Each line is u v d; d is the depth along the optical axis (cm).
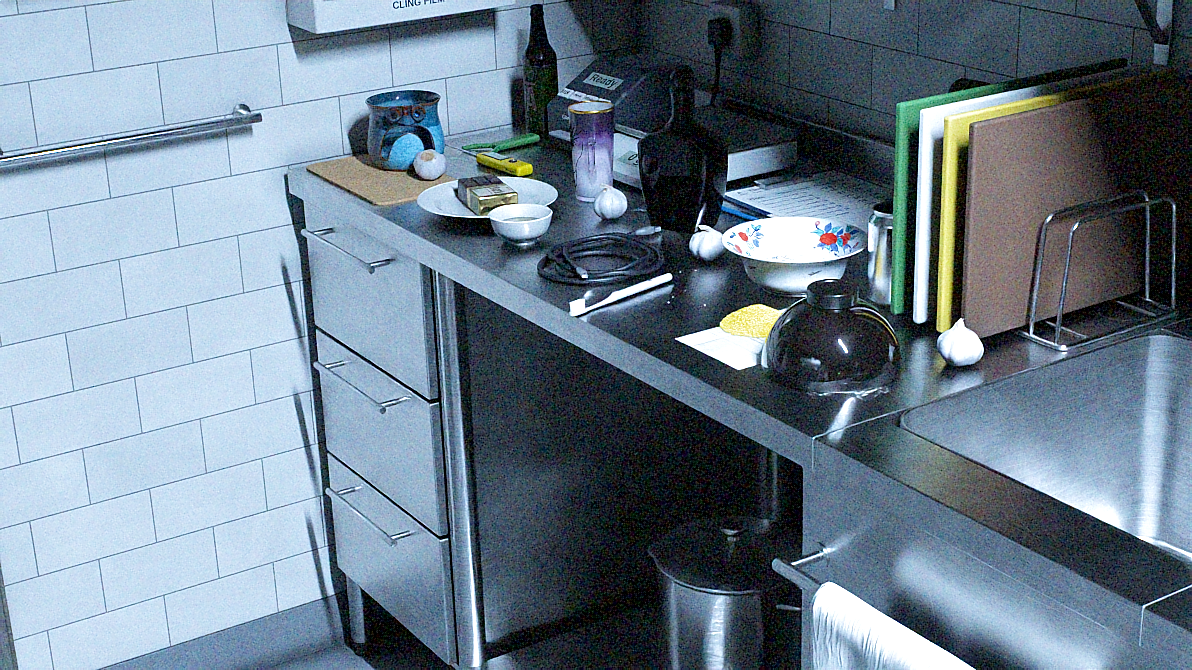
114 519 297.4
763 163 278.1
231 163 290.5
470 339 269.0
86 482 292.7
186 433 300.0
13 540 288.7
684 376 206.4
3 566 289.1
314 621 324.2
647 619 295.5
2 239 273.8
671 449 296.8
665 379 210.0
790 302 226.8
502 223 249.3
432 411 270.6
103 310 285.9
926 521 175.3
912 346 211.3
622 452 291.3
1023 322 212.7
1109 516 217.1
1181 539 216.8
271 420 308.1
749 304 226.6
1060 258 213.0
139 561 302.1
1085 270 216.1
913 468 180.3
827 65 283.9
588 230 257.6
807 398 197.8
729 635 266.6
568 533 290.0
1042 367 204.1
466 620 280.6
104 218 281.6
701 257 241.3
